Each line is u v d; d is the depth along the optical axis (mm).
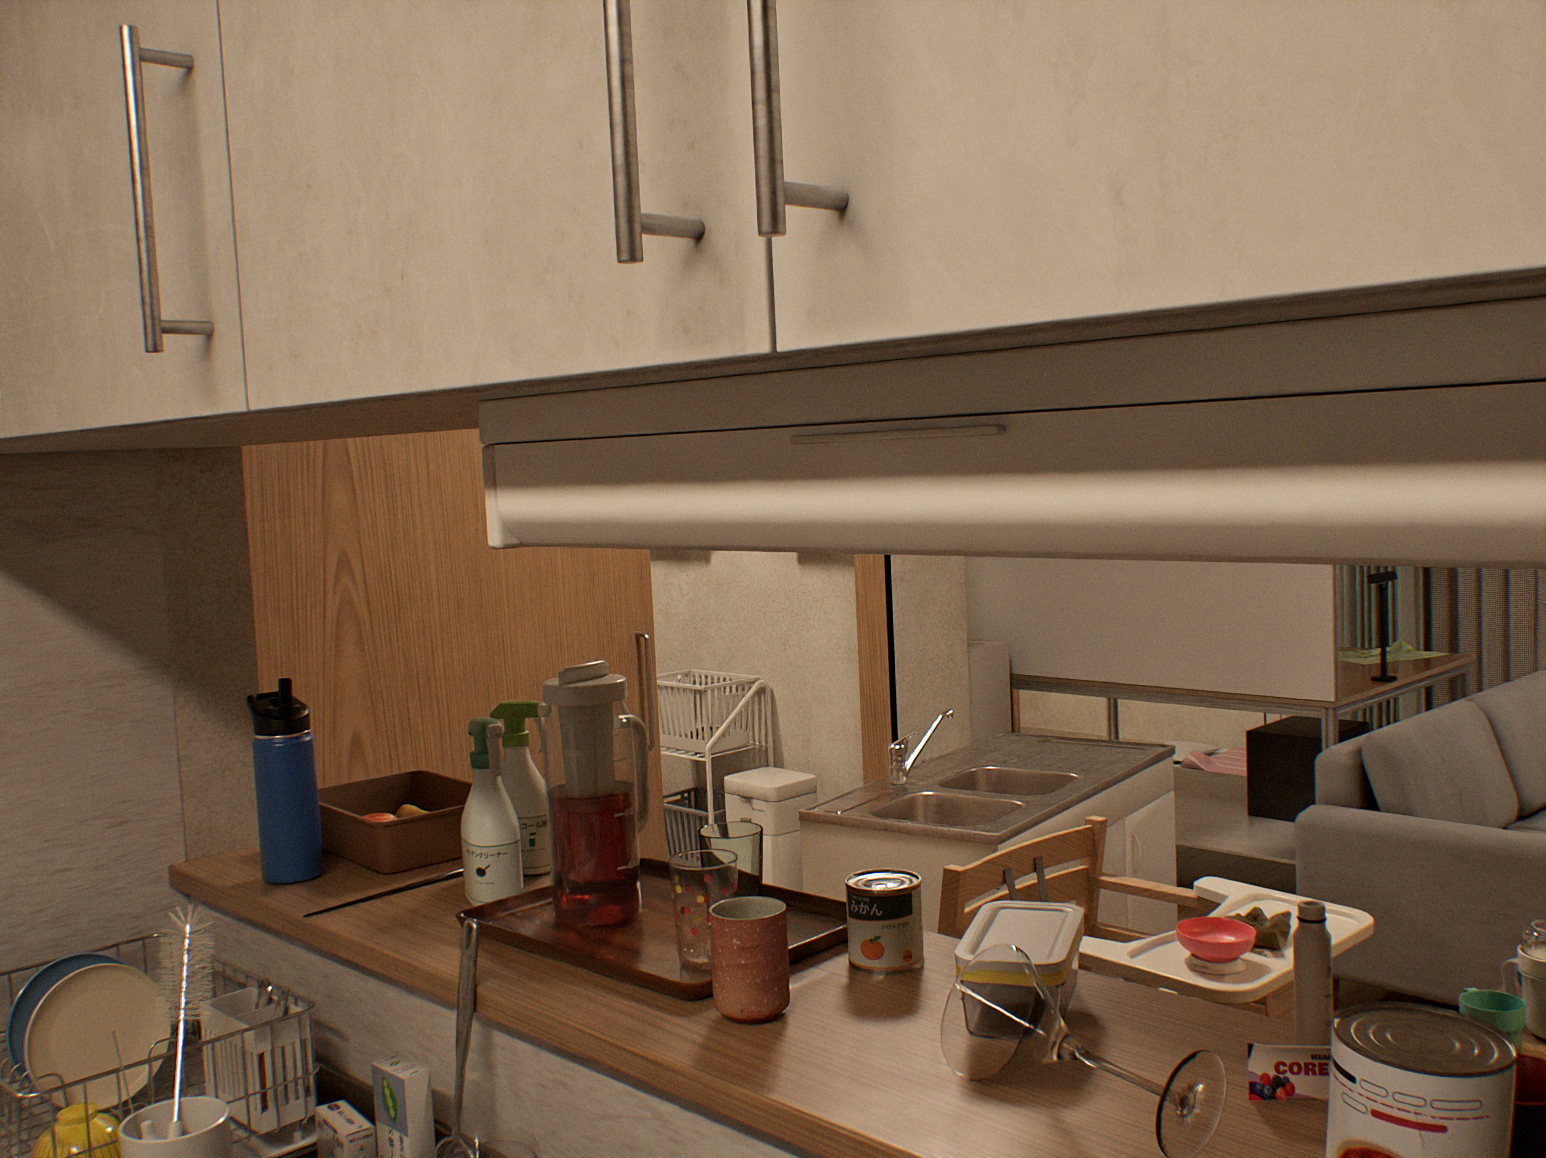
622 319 691
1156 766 4051
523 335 747
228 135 953
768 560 5482
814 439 698
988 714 5212
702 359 656
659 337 674
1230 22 470
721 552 5657
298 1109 1661
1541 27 407
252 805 2080
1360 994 4251
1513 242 417
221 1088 1693
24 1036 1733
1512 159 415
